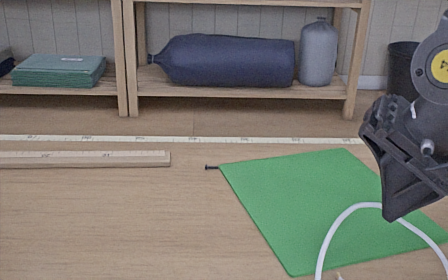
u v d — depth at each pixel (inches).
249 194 28.77
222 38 98.47
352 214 27.27
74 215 26.47
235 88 100.96
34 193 28.30
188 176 30.73
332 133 95.27
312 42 99.16
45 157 31.33
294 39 113.71
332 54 100.65
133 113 98.54
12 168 30.82
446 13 13.72
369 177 31.15
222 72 96.76
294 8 110.51
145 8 108.79
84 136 35.35
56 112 99.59
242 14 110.50
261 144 35.28
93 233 25.10
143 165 31.47
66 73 95.79
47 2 107.12
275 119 100.54
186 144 34.82
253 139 35.95
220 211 27.34
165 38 112.02
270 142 35.60
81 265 22.86
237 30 112.07
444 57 13.72
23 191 28.45
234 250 24.28
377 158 18.13
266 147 34.87
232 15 110.48
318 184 30.12
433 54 13.97
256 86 101.02
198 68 96.46
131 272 22.56
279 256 23.74
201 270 22.86
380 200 28.71
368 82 119.21
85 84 96.90
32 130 91.43
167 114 100.80
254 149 34.51
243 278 22.47
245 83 99.20
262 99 110.76
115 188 29.12
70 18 108.90
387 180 19.07
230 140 35.65
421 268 23.57
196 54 96.28
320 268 18.32
